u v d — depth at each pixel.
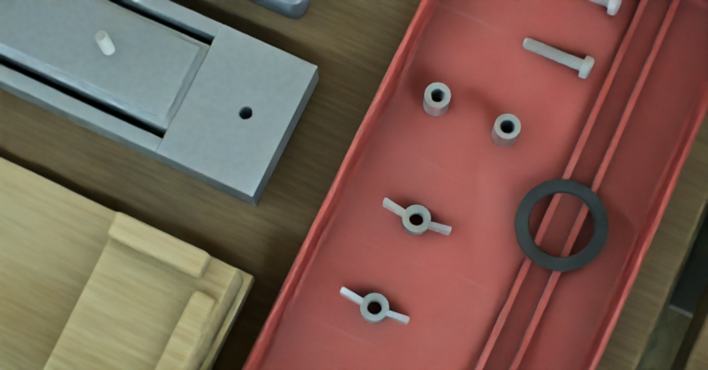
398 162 0.676
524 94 0.683
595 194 0.663
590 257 0.657
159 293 0.619
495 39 0.689
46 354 0.648
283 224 0.673
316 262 0.665
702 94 0.679
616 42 0.688
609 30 0.690
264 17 0.695
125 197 0.676
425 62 0.686
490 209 0.671
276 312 0.639
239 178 0.655
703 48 0.688
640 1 0.688
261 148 0.658
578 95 0.683
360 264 0.665
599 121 0.680
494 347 0.657
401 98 0.682
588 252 0.657
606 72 0.685
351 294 0.649
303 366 0.655
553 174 0.674
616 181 0.674
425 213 0.662
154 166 0.679
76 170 0.679
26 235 0.660
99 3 0.669
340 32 0.693
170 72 0.662
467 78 0.684
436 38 0.689
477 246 0.667
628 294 0.666
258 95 0.664
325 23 0.694
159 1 0.674
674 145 0.677
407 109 0.681
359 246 0.667
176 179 0.678
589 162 0.676
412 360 0.656
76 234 0.660
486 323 0.659
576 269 0.665
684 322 1.515
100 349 0.614
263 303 0.665
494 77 0.684
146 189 0.677
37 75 0.681
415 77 0.684
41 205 0.663
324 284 0.663
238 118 0.661
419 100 0.682
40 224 0.661
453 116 0.680
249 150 0.658
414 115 0.680
